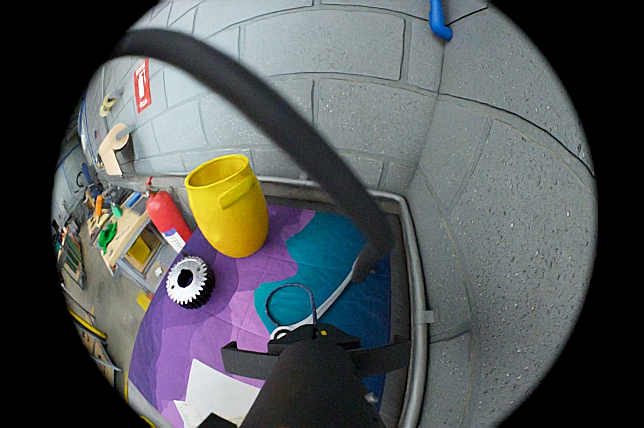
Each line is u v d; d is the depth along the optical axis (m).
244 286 0.321
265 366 0.085
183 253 0.330
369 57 0.242
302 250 0.402
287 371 0.055
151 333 0.173
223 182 0.241
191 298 0.243
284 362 0.067
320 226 0.463
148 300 0.911
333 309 0.300
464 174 0.197
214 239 0.292
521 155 0.079
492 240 0.128
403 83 0.269
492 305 0.100
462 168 0.202
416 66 0.228
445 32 0.115
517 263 0.082
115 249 0.402
